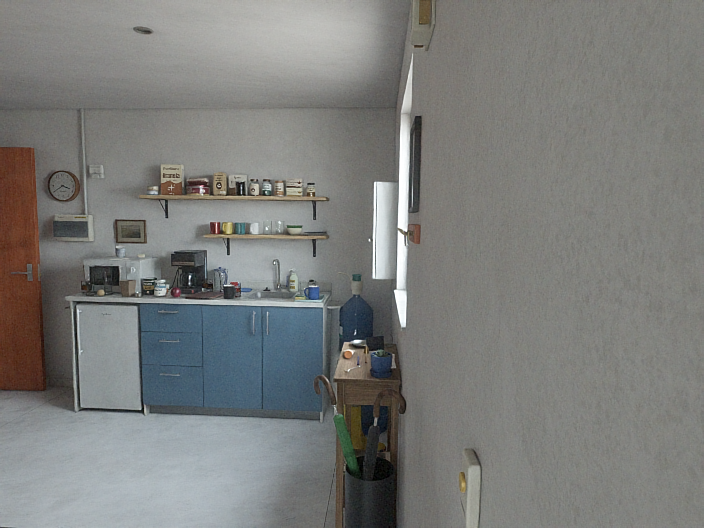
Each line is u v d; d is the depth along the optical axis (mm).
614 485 211
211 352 3414
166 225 3900
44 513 2342
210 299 3382
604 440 221
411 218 1614
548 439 293
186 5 1959
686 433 163
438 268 853
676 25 173
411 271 1563
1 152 3784
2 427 3290
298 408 3407
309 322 3340
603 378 223
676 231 171
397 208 2883
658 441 179
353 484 1833
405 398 1754
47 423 3363
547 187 303
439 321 825
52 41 2380
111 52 2528
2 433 3199
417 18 1018
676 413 169
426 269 1069
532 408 324
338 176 3761
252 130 3774
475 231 529
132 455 2925
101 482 2622
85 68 2805
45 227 3977
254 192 3670
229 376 3421
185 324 3407
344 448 1907
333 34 2245
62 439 3124
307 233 3629
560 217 280
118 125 3848
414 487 1278
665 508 174
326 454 2968
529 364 332
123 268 3560
